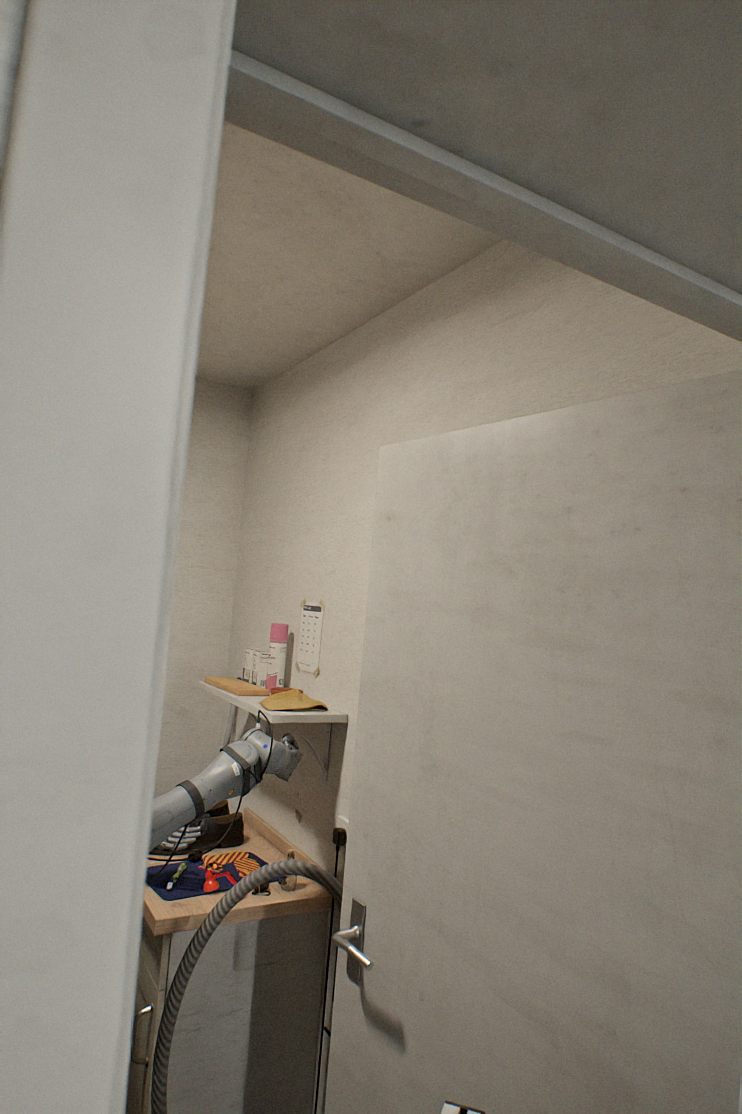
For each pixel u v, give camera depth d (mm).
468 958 1161
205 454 2747
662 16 389
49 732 181
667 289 685
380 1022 1318
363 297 1898
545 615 1111
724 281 684
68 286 185
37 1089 178
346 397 2127
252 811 2399
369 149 511
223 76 220
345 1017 1404
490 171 545
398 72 450
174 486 211
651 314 1179
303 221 1537
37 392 181
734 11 381
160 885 1822
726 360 1050
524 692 1128
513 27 407
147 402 195
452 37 418
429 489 1369
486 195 557
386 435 1898
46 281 183
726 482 899
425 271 1722
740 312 720
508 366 1488
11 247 179
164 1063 1439
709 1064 835
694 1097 845
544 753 1083
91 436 188
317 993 1874
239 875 1913
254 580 2623
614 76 437
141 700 193
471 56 431
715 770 871
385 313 1973
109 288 191
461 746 1227
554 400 1359
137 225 194
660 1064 883
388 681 1408
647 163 518
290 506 2405
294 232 1587
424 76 451
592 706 1024
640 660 970
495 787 1155
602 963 965
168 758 2656
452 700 1257
